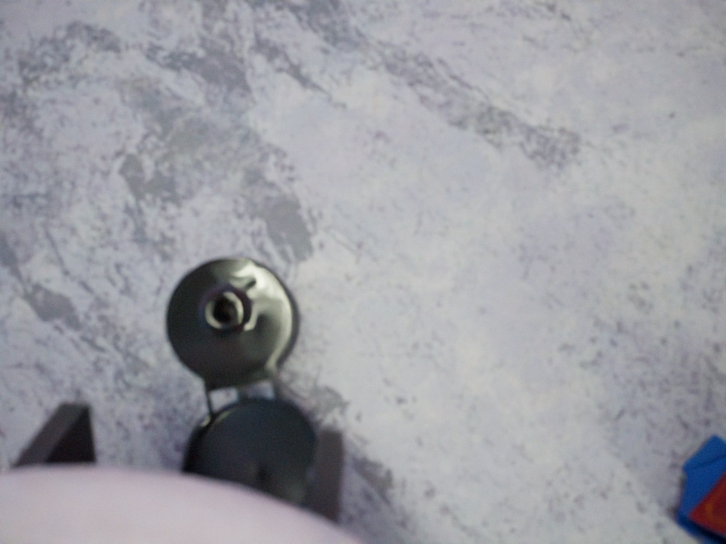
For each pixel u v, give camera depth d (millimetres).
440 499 132
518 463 133
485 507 132
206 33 149
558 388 135
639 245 140
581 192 142
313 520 64
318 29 149
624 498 132
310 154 144
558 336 137
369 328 138
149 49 149
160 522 55
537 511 131
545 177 143
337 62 147
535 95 146
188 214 142
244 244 141
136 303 139
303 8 150
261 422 121
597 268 139
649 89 146
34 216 143
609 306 138
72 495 57
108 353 138
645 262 139
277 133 145
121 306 139
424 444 134
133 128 146
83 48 149
